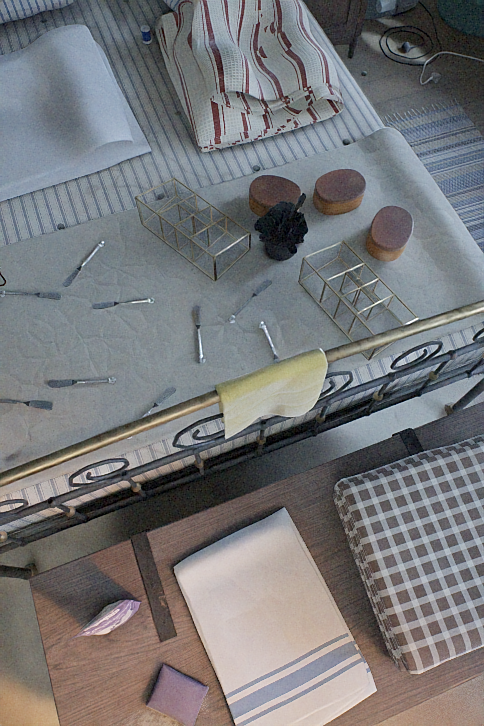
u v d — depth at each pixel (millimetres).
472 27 2482
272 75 1484
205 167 1430
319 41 1629
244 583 1029
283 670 970
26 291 1275
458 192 2116
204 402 790
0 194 1385
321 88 1420
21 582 1553
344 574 1041
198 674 974
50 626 1006
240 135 1438
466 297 1257
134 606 988
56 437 1132
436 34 2487
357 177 1340
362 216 1361
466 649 894
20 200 1387
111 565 1049
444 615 907
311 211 1368
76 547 1592
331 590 1030
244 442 1253
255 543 1035
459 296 1263
